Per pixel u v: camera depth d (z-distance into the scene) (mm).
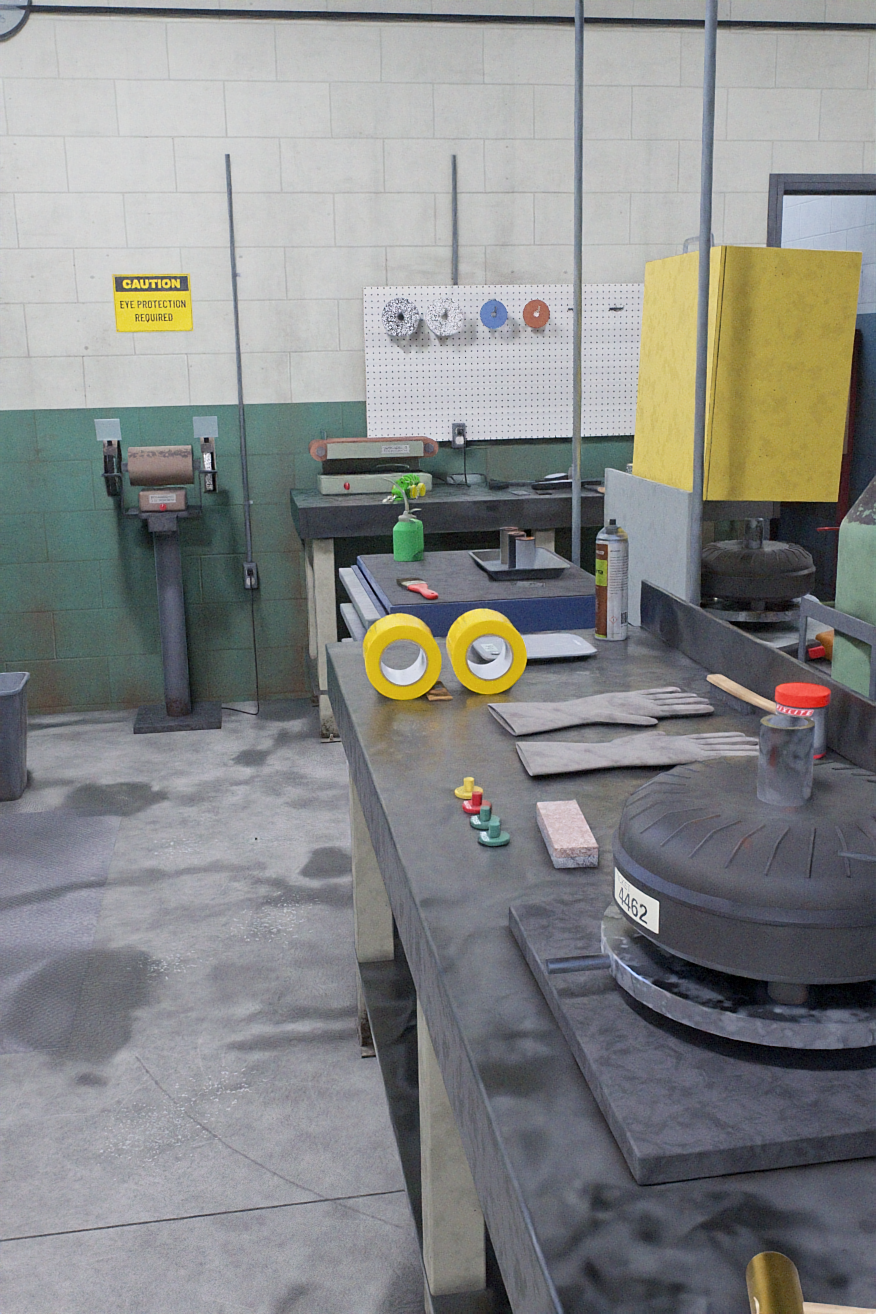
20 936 3177
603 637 2532
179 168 4818
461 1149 1635
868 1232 831
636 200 5127
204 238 4889
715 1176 890
